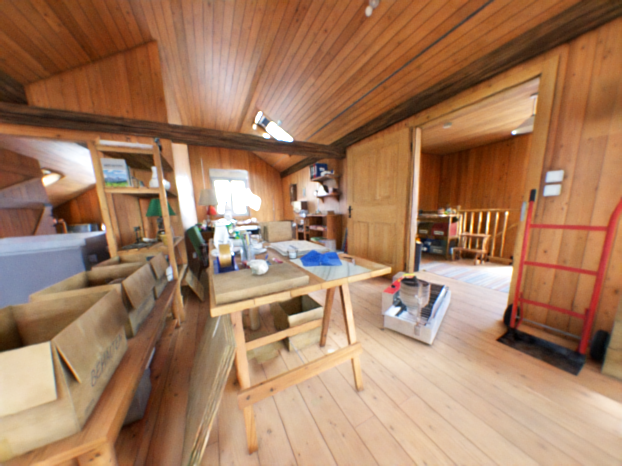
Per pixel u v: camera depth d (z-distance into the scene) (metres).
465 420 0.943
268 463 0.810
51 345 0.494
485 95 1.726
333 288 1.277
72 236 1.783
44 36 1.596
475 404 1.017
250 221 6.268
